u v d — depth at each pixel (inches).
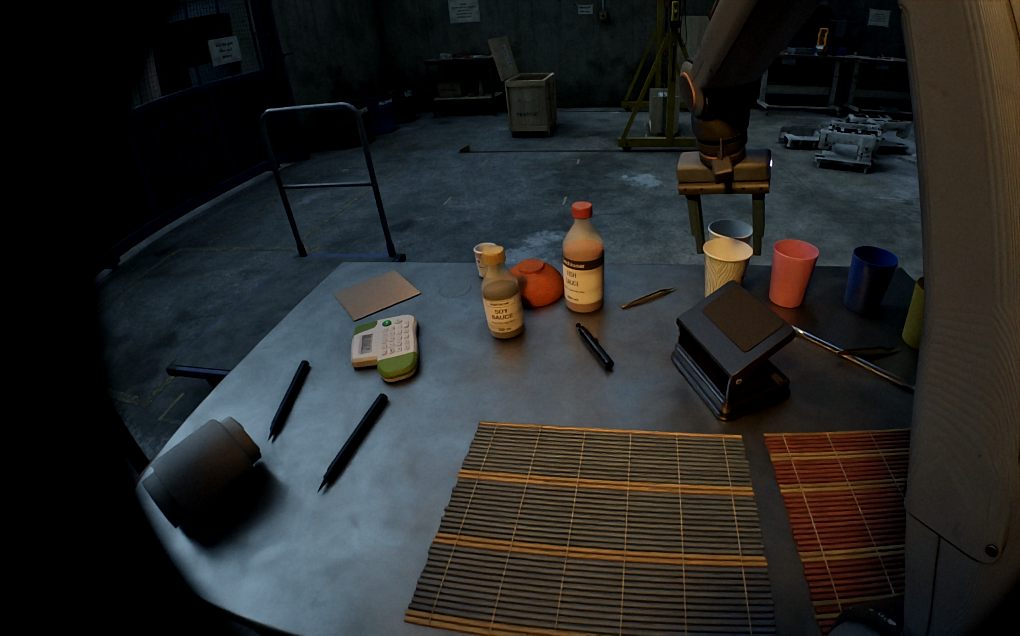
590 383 24.48
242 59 142.74
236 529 16.60
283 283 76.01
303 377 24.93
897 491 18.07
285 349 27.13
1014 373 4.53
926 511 5.63
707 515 17.69
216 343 61.11
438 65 247.99
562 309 30.64
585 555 16.36
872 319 29.00
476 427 21.94
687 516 17.66
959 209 5.37
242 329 64.18
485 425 21.90
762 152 24.14
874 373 24.59
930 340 5.92
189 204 124.78
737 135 22.62
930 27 5.52
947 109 5.42
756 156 23.99
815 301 30.98
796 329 27.73
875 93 235.84
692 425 21.86
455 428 21.88
